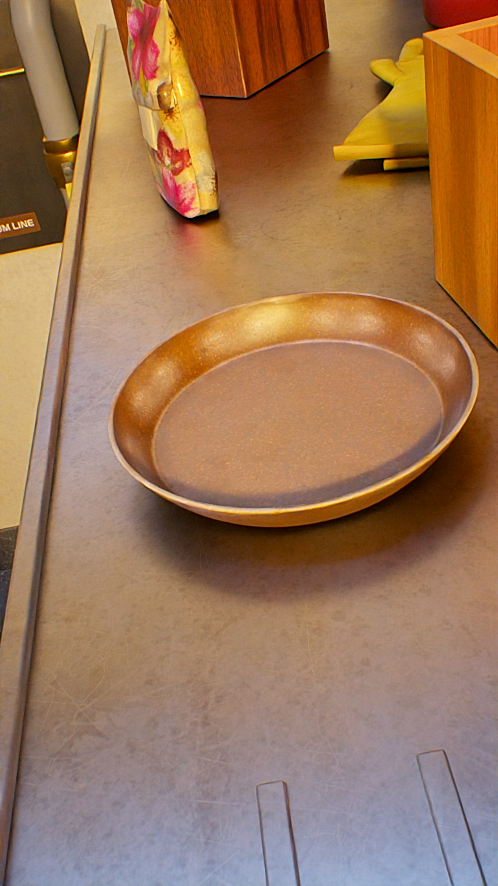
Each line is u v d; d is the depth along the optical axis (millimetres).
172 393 488
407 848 282
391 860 280
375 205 650
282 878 278
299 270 592
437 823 284
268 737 321
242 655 352
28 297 1439
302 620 361
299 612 364
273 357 503
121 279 623
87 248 672
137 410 466
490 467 413
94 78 1003
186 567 394
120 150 829
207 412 473
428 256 578
